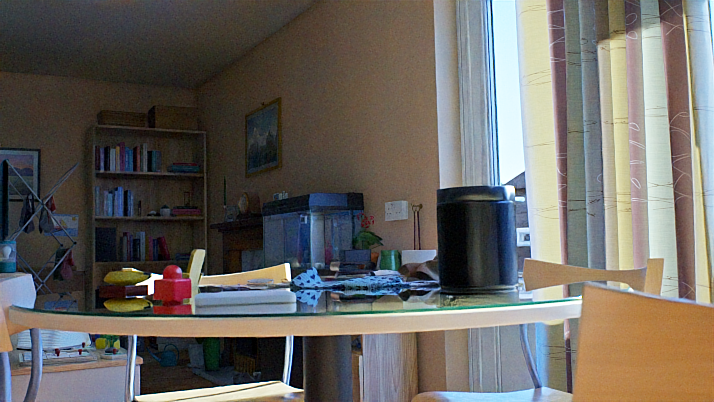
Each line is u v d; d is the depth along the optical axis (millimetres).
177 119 5831
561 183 2245
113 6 4147
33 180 5545
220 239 5636
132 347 1873
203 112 6072
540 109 2408
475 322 936
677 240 1813
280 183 4610
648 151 1891
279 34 4659
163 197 6014
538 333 2432
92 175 5445
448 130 3138
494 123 3062
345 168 3844
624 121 1991
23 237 5491
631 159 1937
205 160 5886
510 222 1317
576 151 2191
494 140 3055
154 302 1272
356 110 3747
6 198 3903
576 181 2191
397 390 3132
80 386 2236
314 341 1448
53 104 5671
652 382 551
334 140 3960
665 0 1887
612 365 560
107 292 1676
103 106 5862
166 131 5759
